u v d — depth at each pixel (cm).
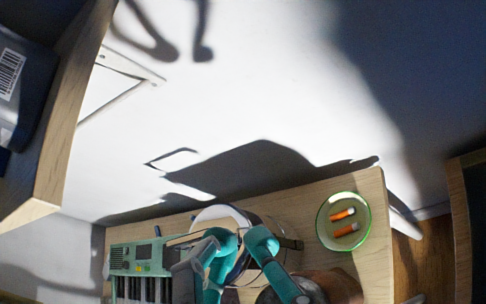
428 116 44.8
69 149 17.8
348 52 33.5
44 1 23.9
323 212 59.1
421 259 103.1
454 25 26.8
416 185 75.3
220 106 44.0
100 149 56.0
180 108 44.3
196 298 14.8
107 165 62.9
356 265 53.2
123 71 35.5
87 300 105.0
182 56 34.5
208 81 38.9
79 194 82.5
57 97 17.7
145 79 37.0
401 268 107.2
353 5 27.1
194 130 50.0
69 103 18.4
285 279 20.7
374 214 54.3
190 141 53.4
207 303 21.9
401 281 105.2
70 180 72.0
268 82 39.1
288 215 66.0
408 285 102.7
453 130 48.5
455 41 29.1
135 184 73.2
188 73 37.3
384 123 47.4
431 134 50.2
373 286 49.6
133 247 87.2
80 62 19.6
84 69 19.8
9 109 17.2
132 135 51.2
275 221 60.6
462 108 41.8
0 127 17.7
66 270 102.4
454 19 26.0
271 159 60.0
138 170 65.2
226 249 23.8
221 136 51.9
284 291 19.9
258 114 45.9
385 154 57.9
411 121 46.5
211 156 58.8
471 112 42.6
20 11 23.9
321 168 64.0
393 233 114.5
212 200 83.5
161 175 67.6
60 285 97.9
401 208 96.0
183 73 37.3
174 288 15.6
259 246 24.6
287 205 66.9
